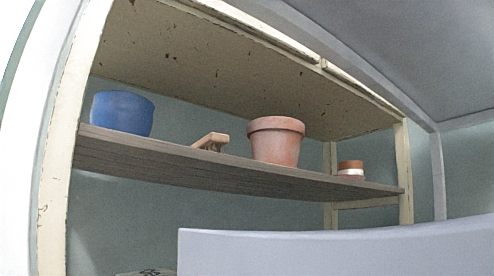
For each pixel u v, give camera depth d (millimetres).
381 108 874
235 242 157
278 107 899
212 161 476
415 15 415
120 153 440
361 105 857
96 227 650
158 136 817
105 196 685
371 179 1140
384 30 469
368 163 1167
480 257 66
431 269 78
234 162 502
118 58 623
